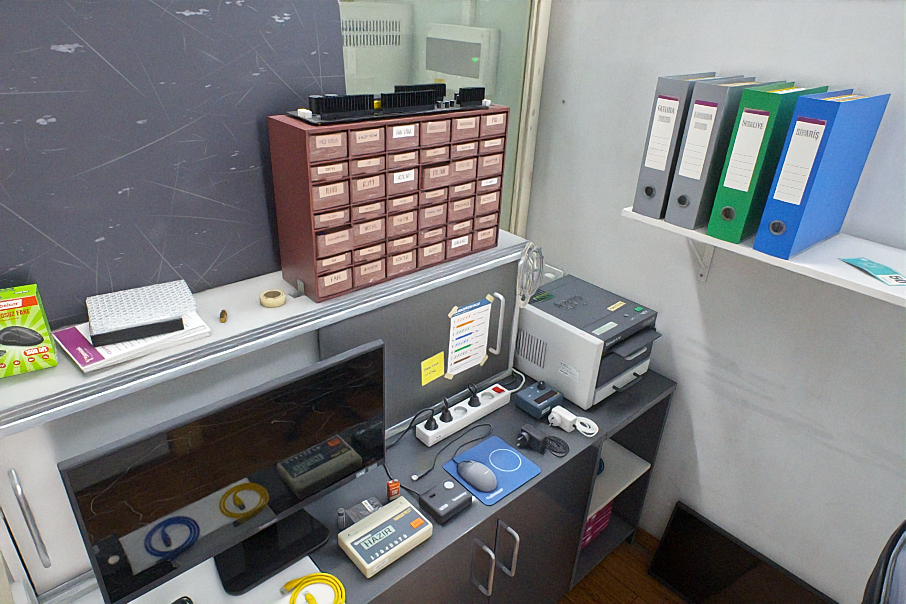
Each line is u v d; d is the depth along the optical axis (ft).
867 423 4.862
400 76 7.745
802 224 3.965
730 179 4.170
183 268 4.007
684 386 6.065
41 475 3.288
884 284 3.759
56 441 3.274
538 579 5.520
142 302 3.657
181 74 3.643
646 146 4.588
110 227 3.631
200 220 3.987
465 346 5.350
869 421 4.847
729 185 4.186
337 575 3.863
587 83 5.925
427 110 4.173
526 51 6.143
